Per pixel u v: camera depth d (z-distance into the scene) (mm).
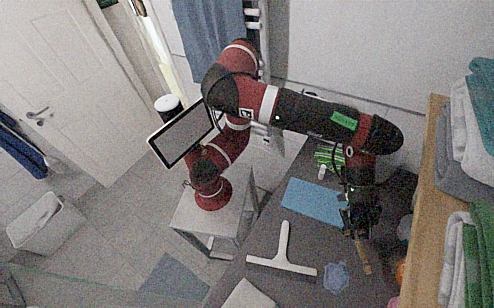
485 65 383
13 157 1415
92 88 1665
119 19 1800
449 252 331
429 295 311
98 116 1784
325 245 737
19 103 1294
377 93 751
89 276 1561
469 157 348
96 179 1959
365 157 547
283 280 679
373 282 647
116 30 1815
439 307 300
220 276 1489
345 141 441
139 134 2226
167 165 701
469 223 329
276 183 1706
